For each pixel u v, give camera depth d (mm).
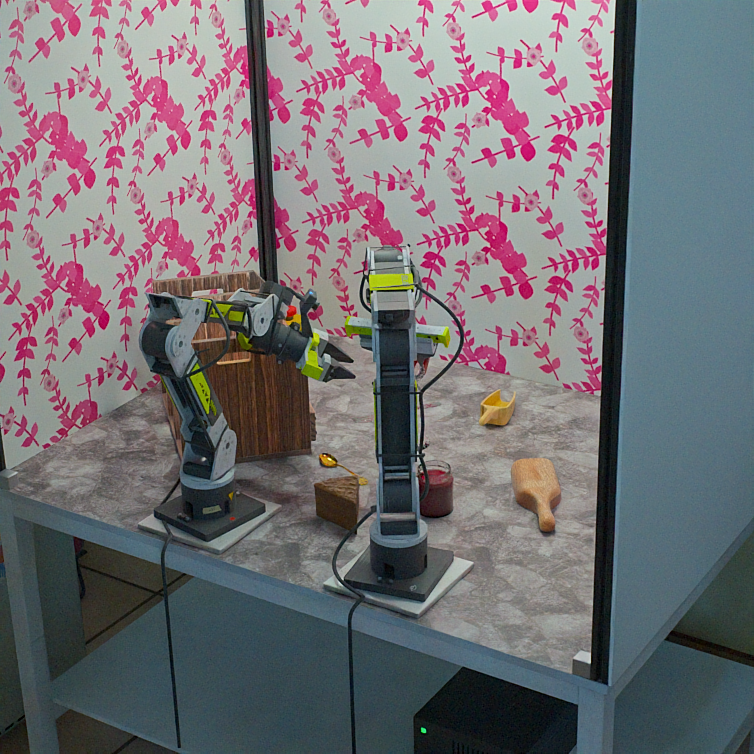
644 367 2249
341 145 3435
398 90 3308
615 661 2394
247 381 3016
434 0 3187
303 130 3474
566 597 2628
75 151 3055
